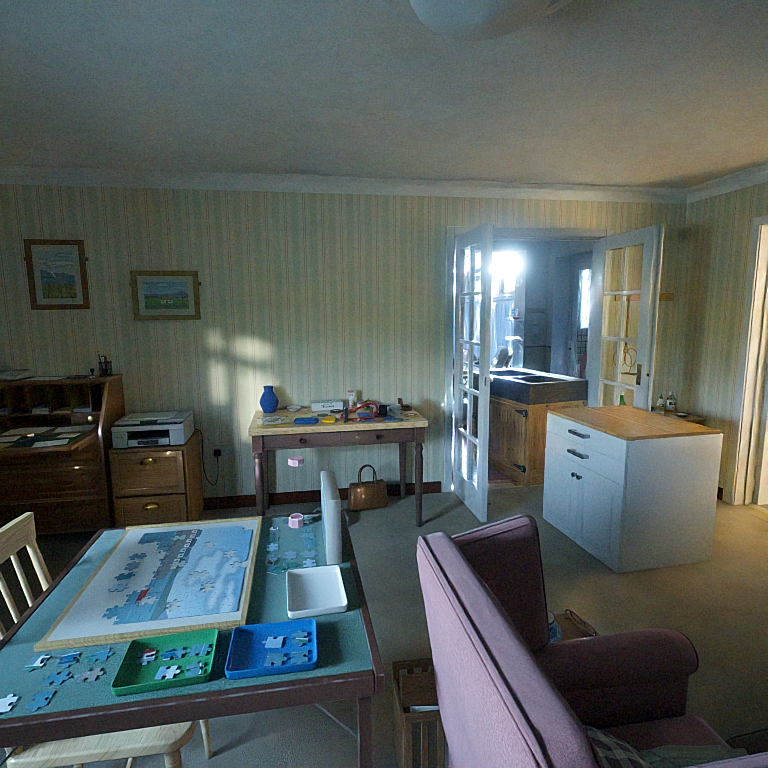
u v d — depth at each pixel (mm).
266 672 1001
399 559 2889
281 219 3450
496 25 1366
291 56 1788
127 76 1925
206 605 1234
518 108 2273
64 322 3309
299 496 3740
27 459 2963
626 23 1604
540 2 1299
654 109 2302
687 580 2633
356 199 3517
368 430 3164
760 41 1722
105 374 3294
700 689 1881
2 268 3202
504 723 619
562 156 2996
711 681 1920
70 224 3232
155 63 1827
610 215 3860
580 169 3280
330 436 3125
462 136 2632
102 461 3040
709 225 3752
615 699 1209
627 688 1212
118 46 1708
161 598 1266
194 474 3343
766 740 1246
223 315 3476
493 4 1274
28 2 1462
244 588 1311
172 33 1633
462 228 3660
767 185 3285
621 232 3896
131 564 1439
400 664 1575
